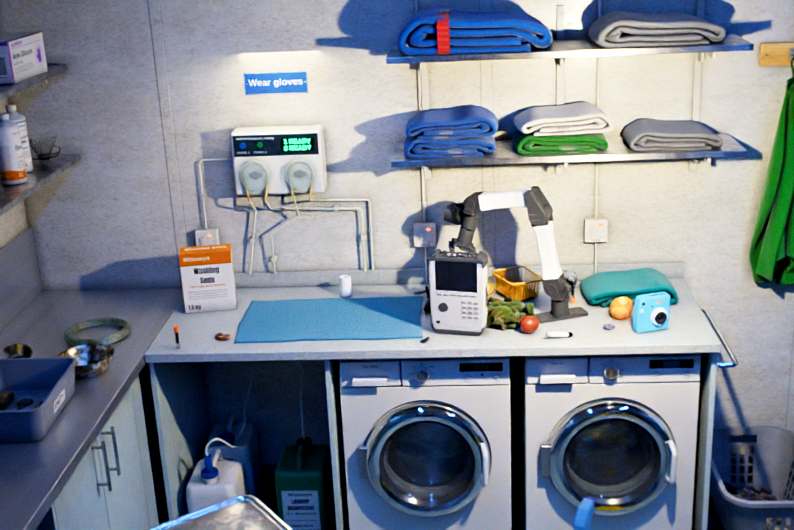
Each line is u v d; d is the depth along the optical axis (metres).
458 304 3.677
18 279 4.107
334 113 4.028
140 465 3.760
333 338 3.721
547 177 4.065
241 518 2.675
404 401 3.768
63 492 3.047
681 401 3.708
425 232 4.131
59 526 3.012
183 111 4.057
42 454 3.033
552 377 3.672
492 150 3.773
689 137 3.729
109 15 3.952
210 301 4.024
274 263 4.201
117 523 3.503
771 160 3.878
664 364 3.660
